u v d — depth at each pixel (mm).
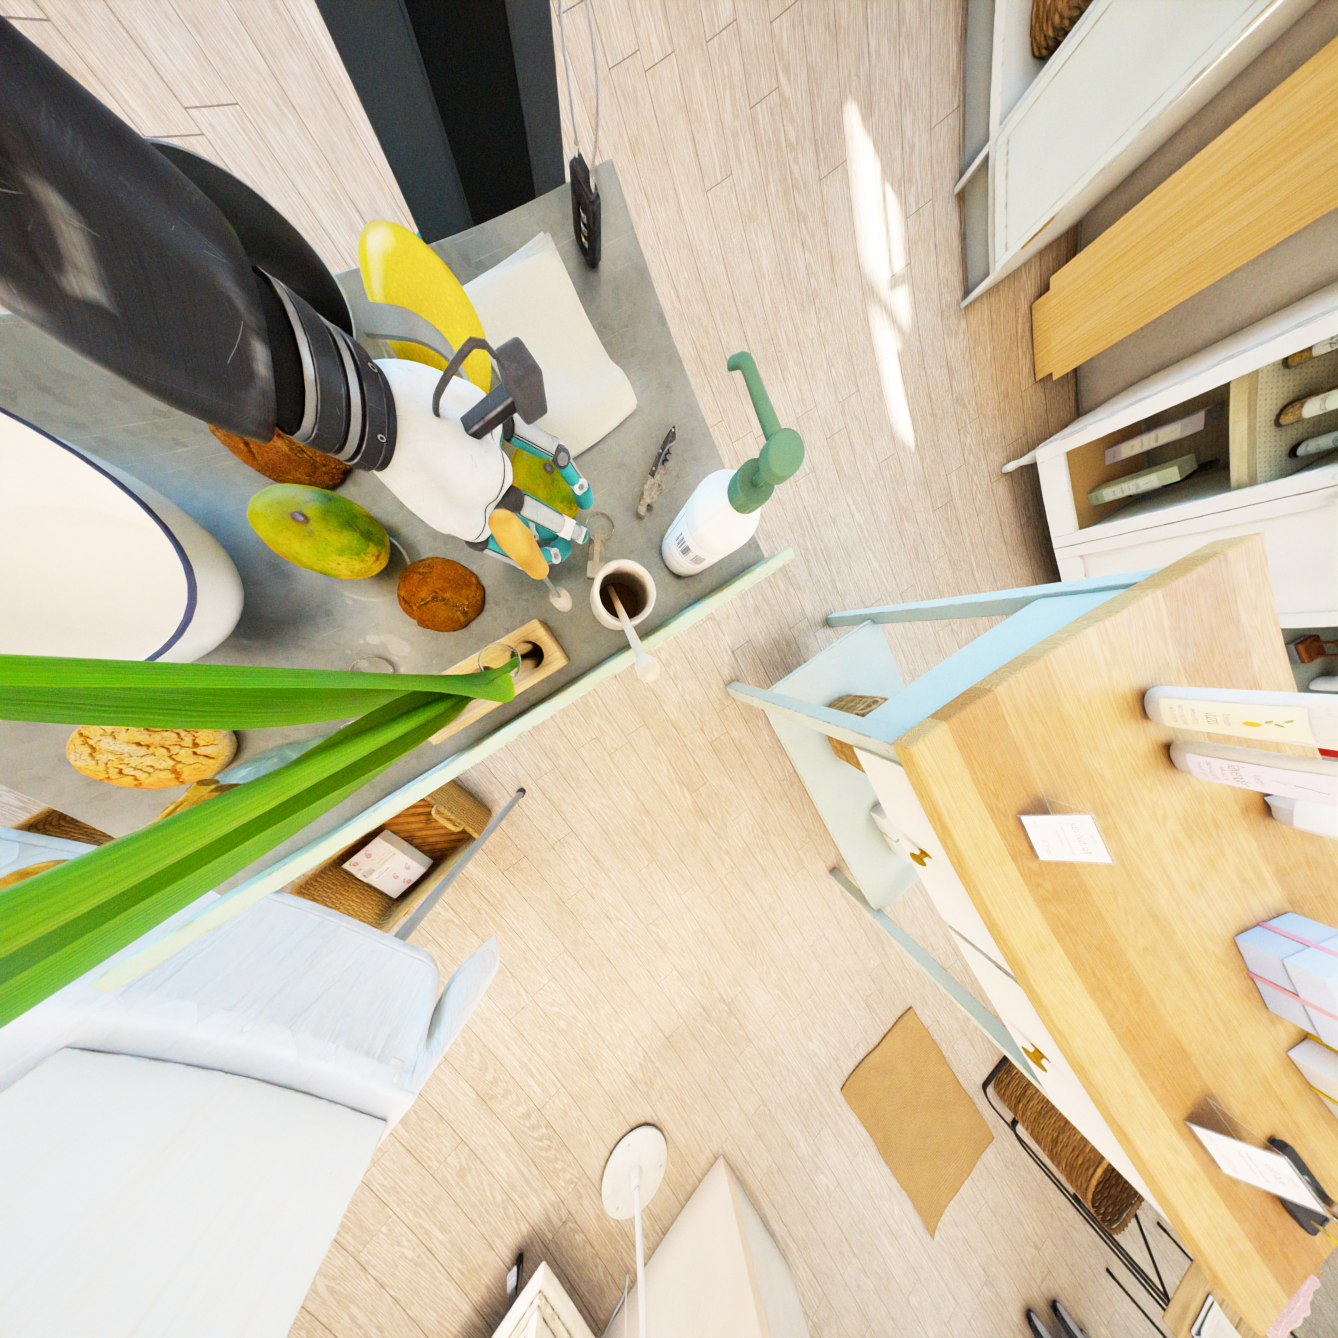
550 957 1262
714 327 1123
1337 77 1097
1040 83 1113
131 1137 376
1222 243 1203
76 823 826
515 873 1186
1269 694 549
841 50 1130
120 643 297
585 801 1218
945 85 1217
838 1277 1778
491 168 562
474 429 183
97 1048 390
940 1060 1841
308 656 327
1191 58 995
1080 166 1102
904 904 1705
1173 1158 752
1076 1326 2082
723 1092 1542
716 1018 1495
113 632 300
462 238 322
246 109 858
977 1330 2000
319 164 882
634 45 1004
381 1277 1246
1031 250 1288
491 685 160
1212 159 1179
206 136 849
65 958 50
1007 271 1314
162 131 839
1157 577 621
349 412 158
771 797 1432
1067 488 1364
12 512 285
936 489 1431
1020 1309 2063
